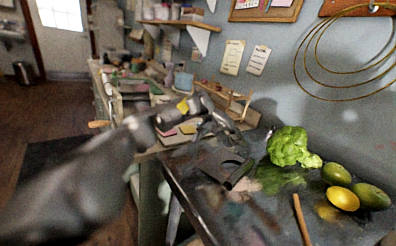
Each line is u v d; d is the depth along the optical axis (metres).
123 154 0.207
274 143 0.498
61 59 3.301
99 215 0.130
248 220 0.336
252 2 0.801
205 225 0.311
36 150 1.570
